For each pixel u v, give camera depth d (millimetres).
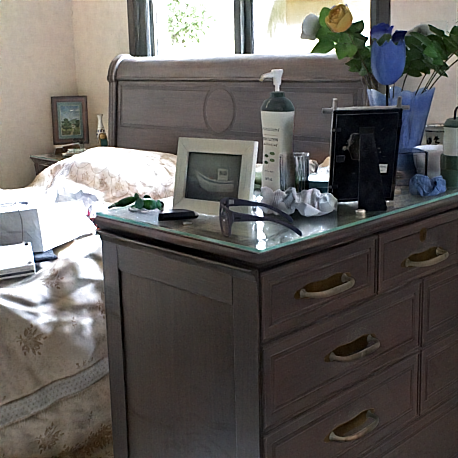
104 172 3414
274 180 1690
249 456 1368
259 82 3341
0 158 4379
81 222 2577
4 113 4362
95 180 3451
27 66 4429
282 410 1374
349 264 1469
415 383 1714
